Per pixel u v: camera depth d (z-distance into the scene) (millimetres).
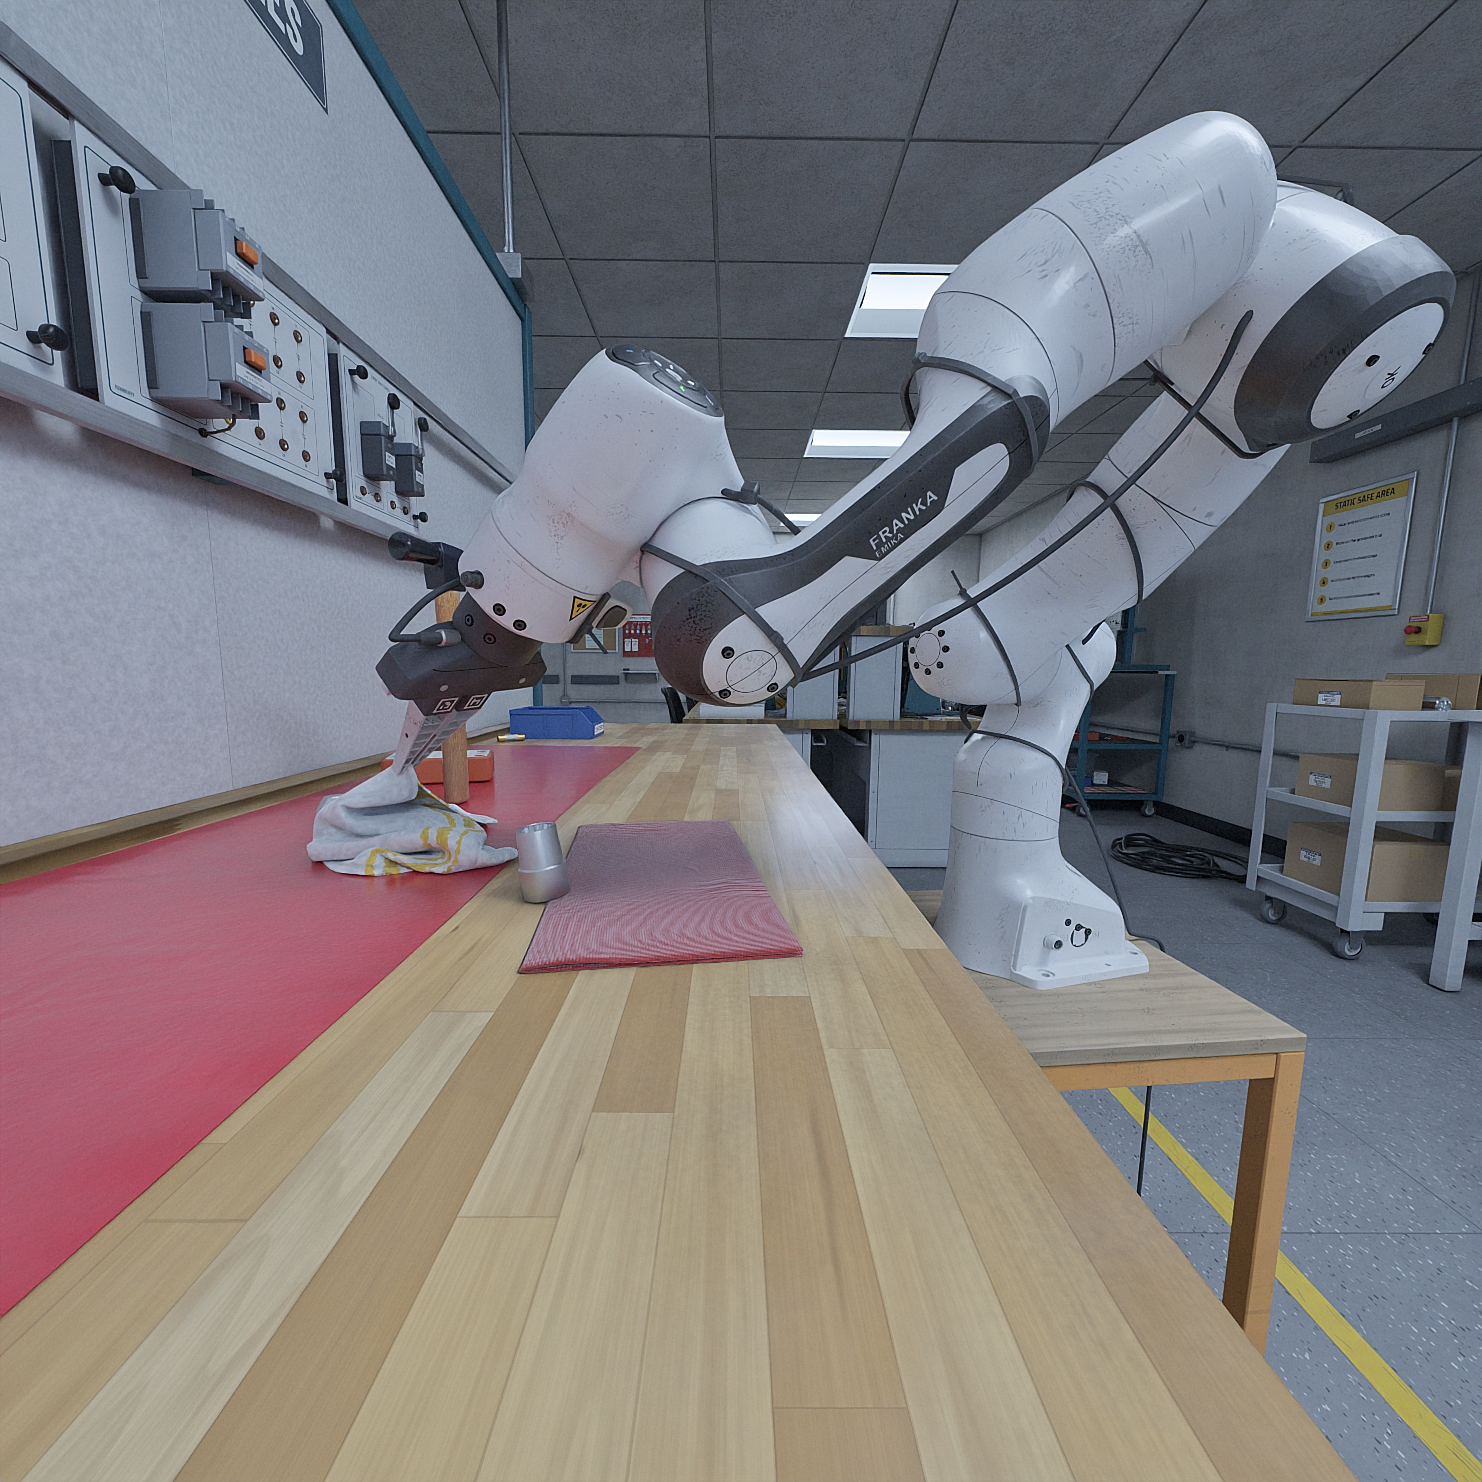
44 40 474
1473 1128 1424
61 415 459
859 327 3121
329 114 806
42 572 476
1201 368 409
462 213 1181
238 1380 135
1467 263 2542
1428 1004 1956
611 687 7944
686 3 1575
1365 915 2184
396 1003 286
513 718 1312
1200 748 4097
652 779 858
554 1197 183
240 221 663
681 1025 271
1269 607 3580
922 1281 159
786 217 2320
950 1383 136
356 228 866
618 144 2003
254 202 682
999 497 362
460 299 1196
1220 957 2264
